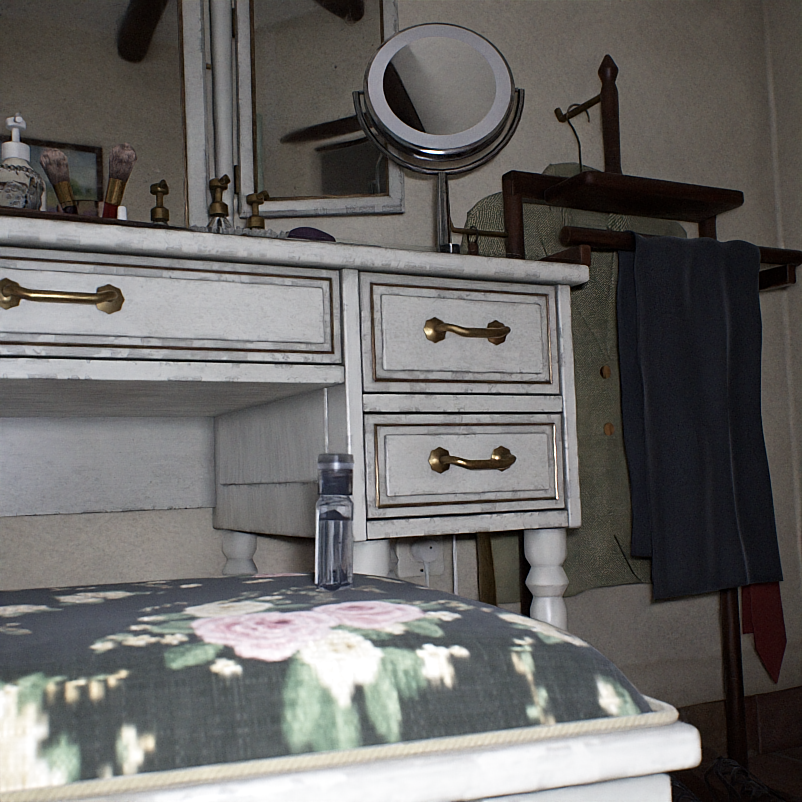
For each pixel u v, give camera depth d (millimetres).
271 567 1435
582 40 1782
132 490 1318
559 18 1762
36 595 564
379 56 1215
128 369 876
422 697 385
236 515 1284
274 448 1146
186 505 1349
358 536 962
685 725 400
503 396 1053
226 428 1315
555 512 1071
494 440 1042
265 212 1383
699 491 1314
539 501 1065
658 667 1741
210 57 1458
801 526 1921
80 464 1290
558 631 451
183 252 894
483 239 1492
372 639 405
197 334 906
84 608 503
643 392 1294
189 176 1352
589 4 1796
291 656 387
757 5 1996
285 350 945
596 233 1298
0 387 899
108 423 1311
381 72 1208
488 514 1033
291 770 354
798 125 1931
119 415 1286
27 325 840
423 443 1003
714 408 1346
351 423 969
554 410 1082
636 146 1819
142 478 1325
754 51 1981
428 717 381
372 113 1194
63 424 1285
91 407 1148
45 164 1149
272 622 424
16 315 836
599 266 1644
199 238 896
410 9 1622
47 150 1152
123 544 1343
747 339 1393
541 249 1536
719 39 1939
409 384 1005
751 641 1845
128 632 409
